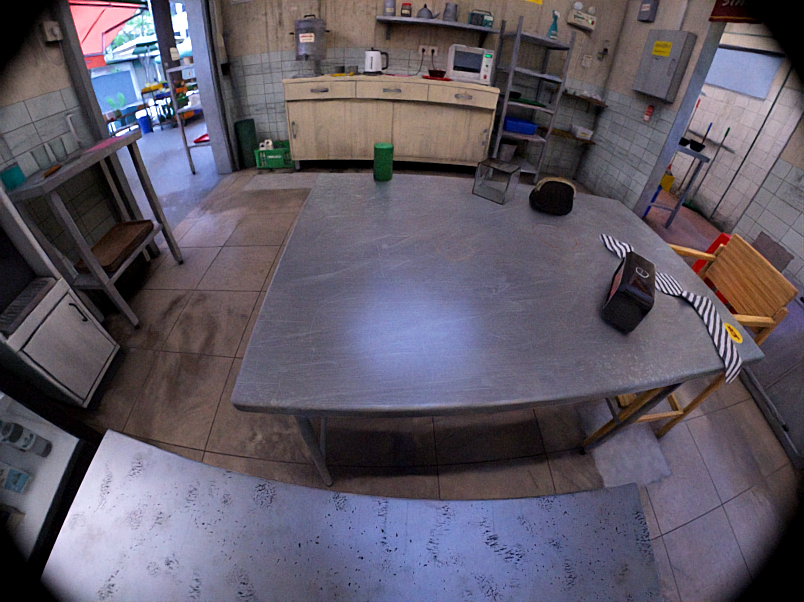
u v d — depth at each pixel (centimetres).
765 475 67.7
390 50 214.5
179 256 146.8
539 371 30.9
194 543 17.1
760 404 91.8
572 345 33.8
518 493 78.9
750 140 203.0
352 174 68.2
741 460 75.2
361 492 78.7
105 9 292.6
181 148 339.8
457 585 17.0
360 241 47.2
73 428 56.5
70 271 94.9
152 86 405.6
